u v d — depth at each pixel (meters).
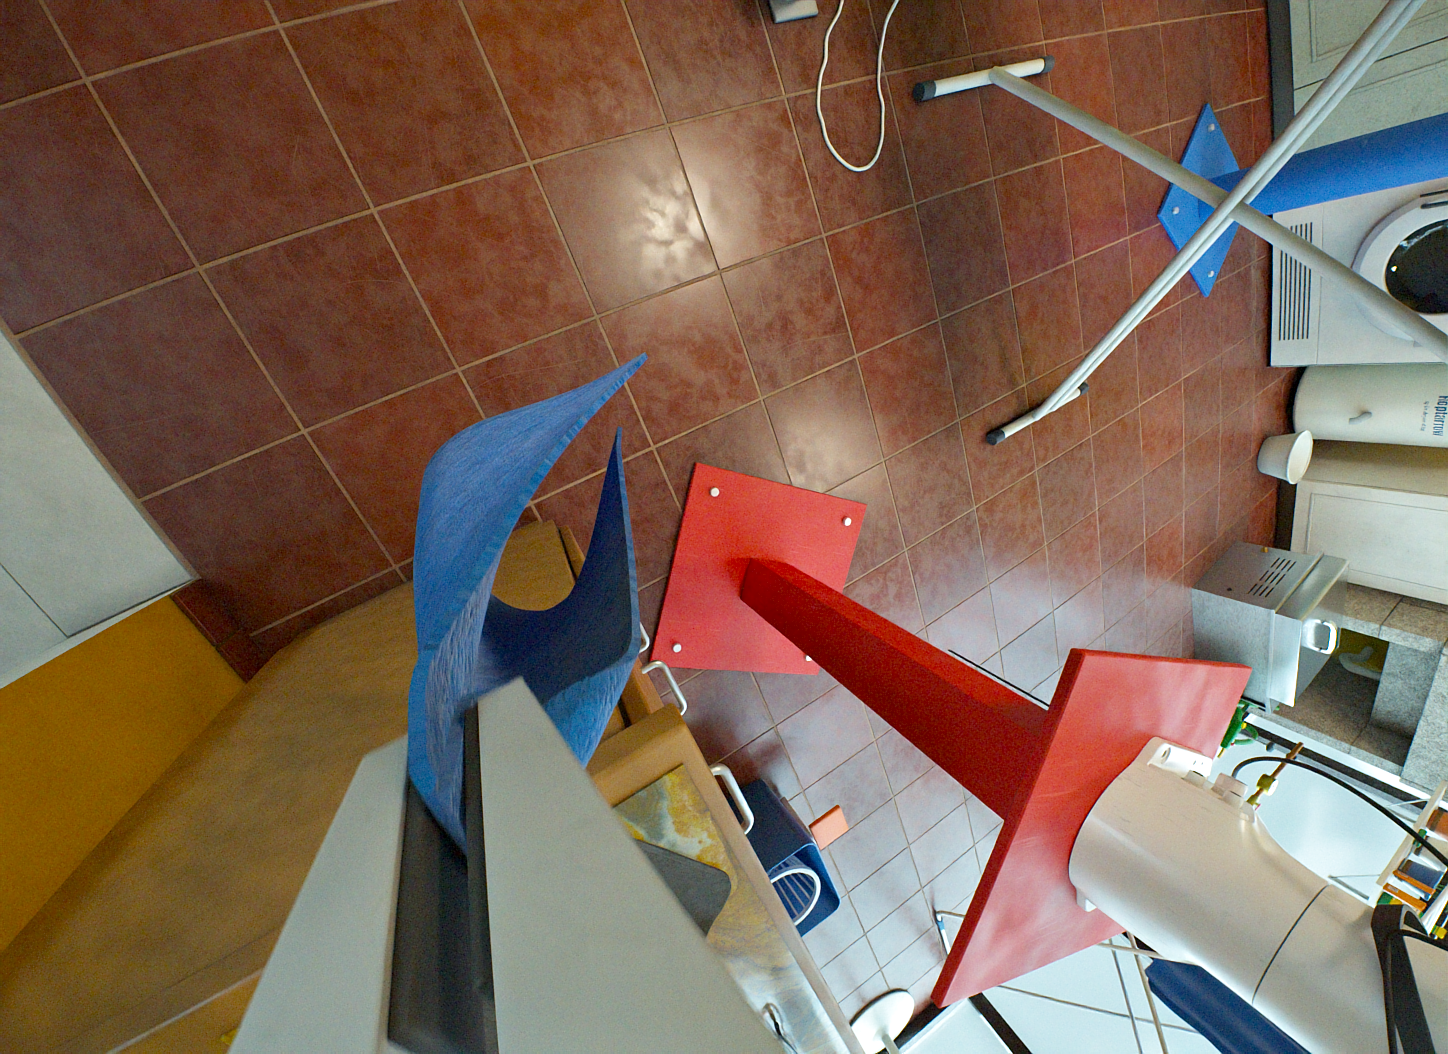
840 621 0.810
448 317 0.813
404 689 0.475
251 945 0.236
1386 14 0.542
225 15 0.621
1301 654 1.735
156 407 0.695
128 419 0.685
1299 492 2.014
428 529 0.154
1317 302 1.619
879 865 1.600
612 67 0.814
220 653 0.736
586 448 0.948
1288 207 1.290
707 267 0.953
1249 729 1.992
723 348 1.003
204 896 0.298
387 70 0.705
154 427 0.700
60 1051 0.209
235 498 0.758
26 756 0.433
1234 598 1.856
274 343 0.733
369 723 0.437
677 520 1.051
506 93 0.768
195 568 0.758
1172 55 1.290
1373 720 2.123
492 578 0.079
